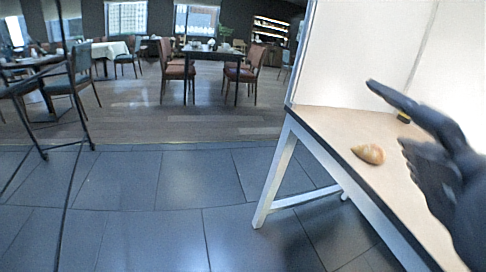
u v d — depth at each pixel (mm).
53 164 849
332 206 1116
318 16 403
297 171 1414
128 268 542
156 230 761
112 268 512
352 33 463
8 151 738
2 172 587
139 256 611
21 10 2343
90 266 472
